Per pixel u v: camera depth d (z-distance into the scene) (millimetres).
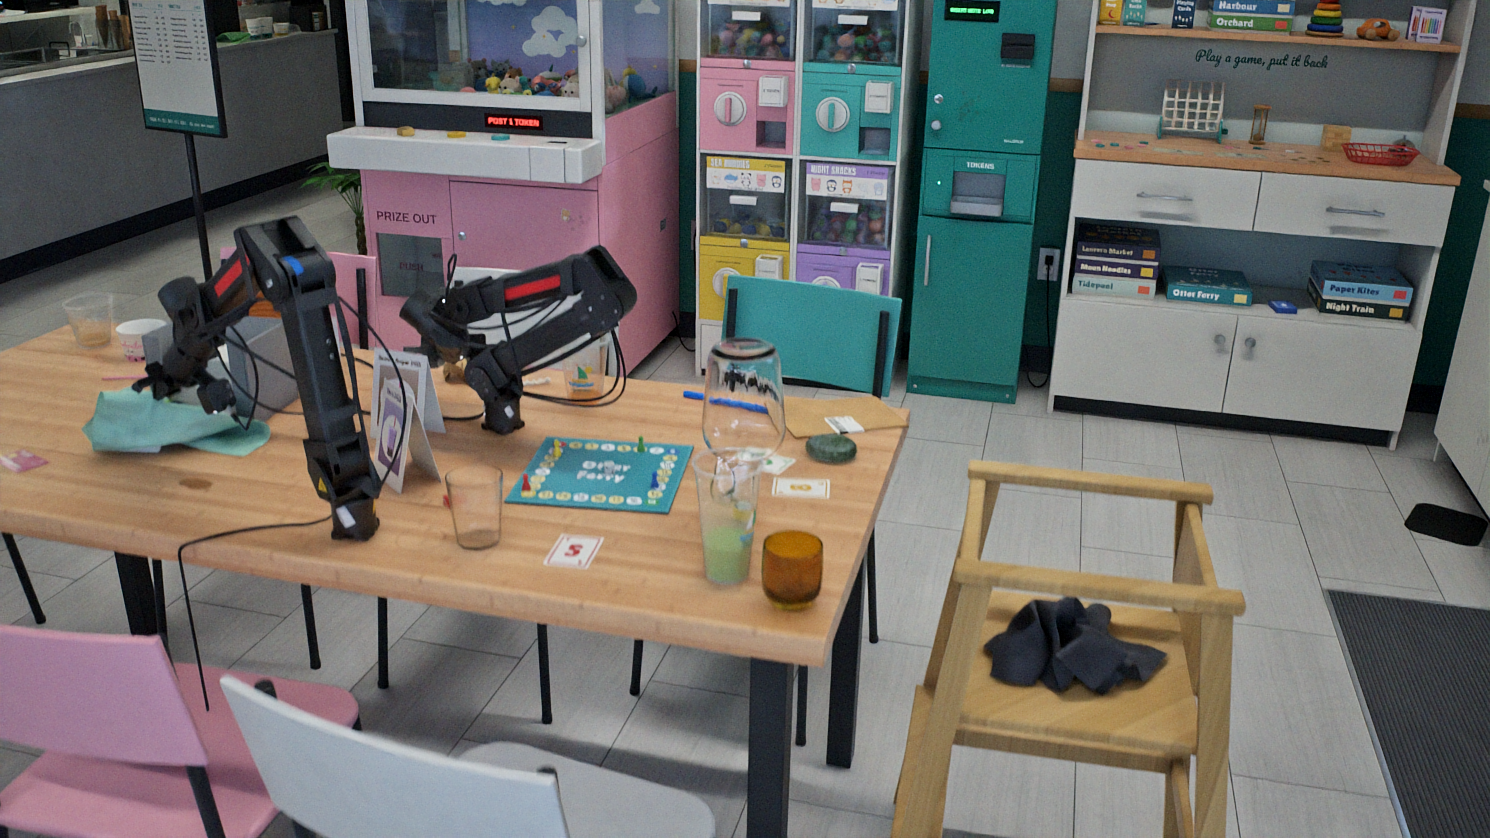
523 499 1861
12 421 2115
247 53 6997
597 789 1687
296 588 3056
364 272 2819
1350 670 2786
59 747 1470
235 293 1733
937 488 3652
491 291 2003
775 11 4321
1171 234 4274
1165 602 1616
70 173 5816
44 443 2030
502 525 1790
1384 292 3850
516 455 2019
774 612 1581
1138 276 4030
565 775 1713
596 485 1910
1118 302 4028
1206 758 1674
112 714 1415
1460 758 2488
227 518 1794
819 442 2034
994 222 4054
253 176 7189
